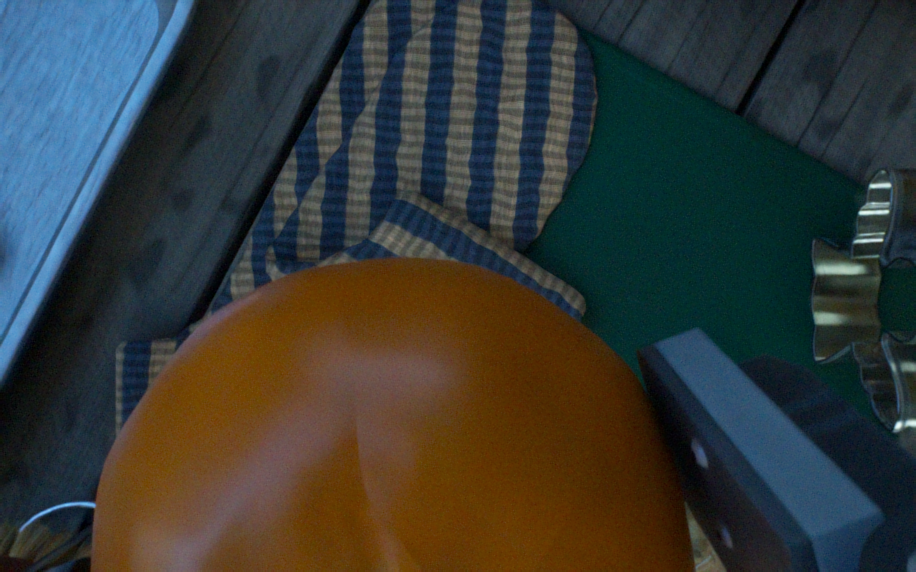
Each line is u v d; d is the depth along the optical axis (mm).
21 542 277
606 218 307
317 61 311
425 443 66
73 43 310
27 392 318
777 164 305
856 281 302
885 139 306
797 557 54
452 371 70
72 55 310
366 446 67
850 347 272
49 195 313
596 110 306
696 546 279
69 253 295
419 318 74
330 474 66
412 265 84
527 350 75
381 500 66
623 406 79
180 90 312
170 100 313
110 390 318
